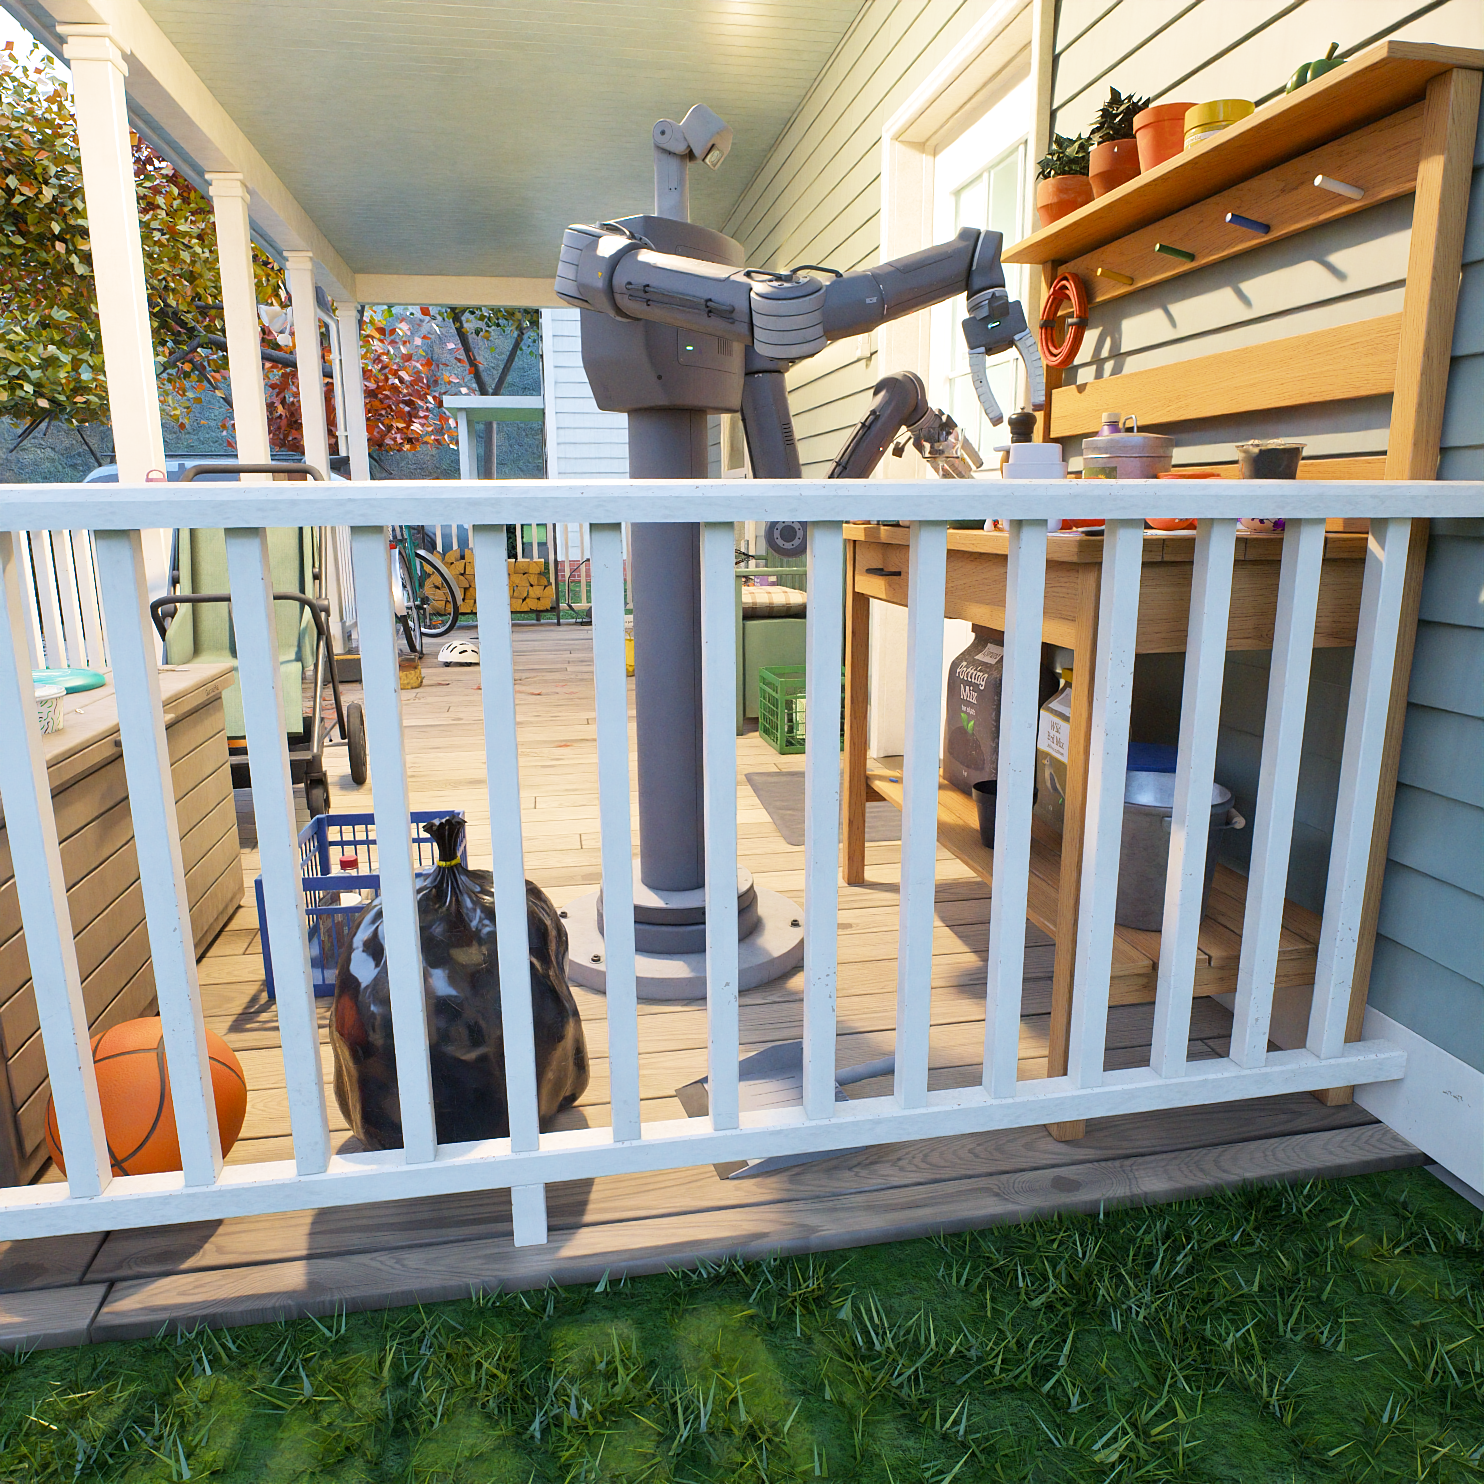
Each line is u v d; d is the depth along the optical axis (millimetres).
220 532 3237
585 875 2621
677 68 4149
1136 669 2157
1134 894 1564
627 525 8494
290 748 2967
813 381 4572
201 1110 1190
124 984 1716
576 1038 1503
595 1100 1623
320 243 6491
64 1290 1221
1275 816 1366
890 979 2034
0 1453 1017
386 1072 1354
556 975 1469
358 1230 1329
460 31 3799
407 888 1178
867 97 3656
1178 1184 1407
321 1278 1244
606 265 1608
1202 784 1336
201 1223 1341
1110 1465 1011
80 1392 1103
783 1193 1399
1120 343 2149
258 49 3916
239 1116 1394
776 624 4154
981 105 3027
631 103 4509
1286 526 1312
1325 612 1414
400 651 5438
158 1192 1199
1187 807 1341
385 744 1140
